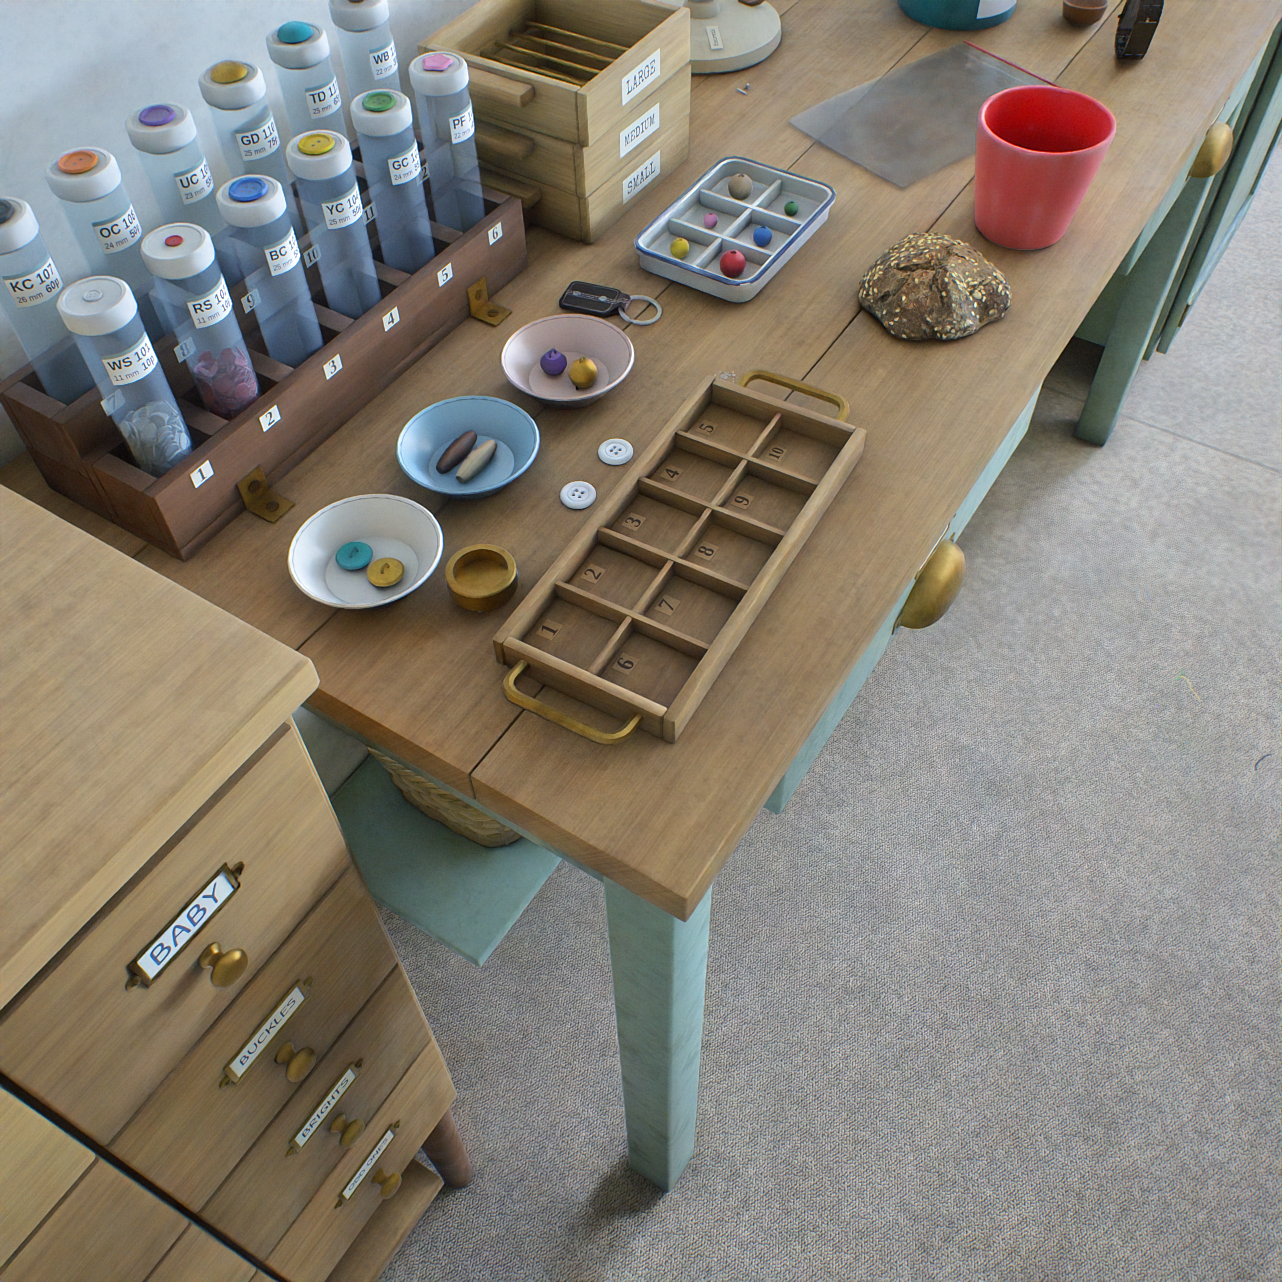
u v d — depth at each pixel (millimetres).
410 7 1023
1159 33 1230
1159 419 2045
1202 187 1625
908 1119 1339
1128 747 1638
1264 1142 1318
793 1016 1413
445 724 713
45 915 478
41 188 804
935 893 1508
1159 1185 1292
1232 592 1805
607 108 945
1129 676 1712
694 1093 1130
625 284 979
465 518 818
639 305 962
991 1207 1281
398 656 745
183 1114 639
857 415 877
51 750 527
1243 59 1194
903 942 1468
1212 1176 1297
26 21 748
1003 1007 1416
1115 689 1698
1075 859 1534
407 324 891
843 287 972
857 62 1202
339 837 656
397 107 813
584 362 878
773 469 815
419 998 1434
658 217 998
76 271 854
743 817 676
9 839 500
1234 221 2128
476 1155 1322
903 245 945
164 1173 648
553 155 965
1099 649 1743
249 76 782
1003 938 1470
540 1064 1383
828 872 1528
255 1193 759
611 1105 1353
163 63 842
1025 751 1636
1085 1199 1285
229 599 776
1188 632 1759
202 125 893
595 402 890
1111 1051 1382
